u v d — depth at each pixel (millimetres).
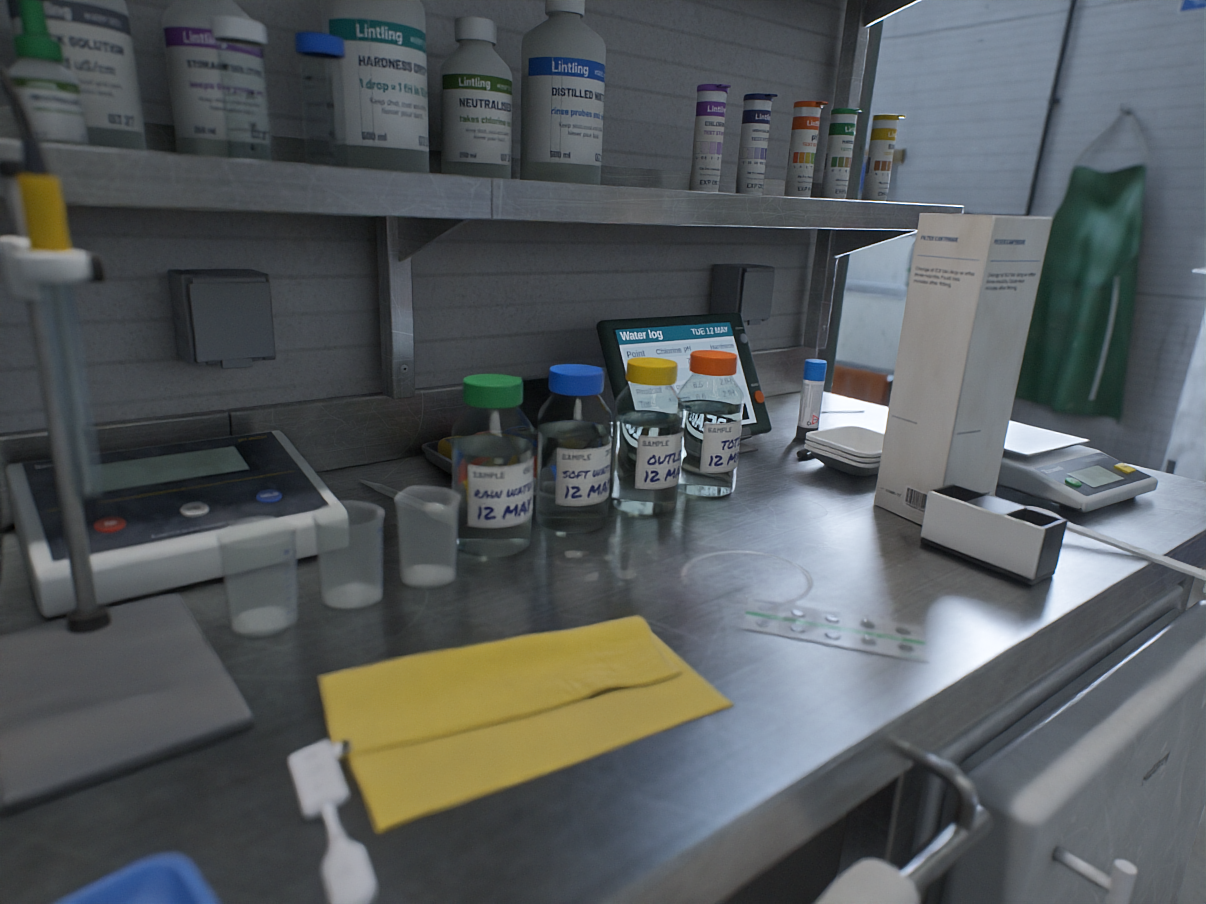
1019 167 3306
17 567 562
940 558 643
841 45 1074
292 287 729
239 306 653
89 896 294
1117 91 3015
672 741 408
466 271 834
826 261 1138
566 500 643
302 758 371
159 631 474
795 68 1059
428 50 752
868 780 435
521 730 410
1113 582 616
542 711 426
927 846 422
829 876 663
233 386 720
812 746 410
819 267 1148
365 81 607
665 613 535
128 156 456
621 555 620
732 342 938
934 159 3569
